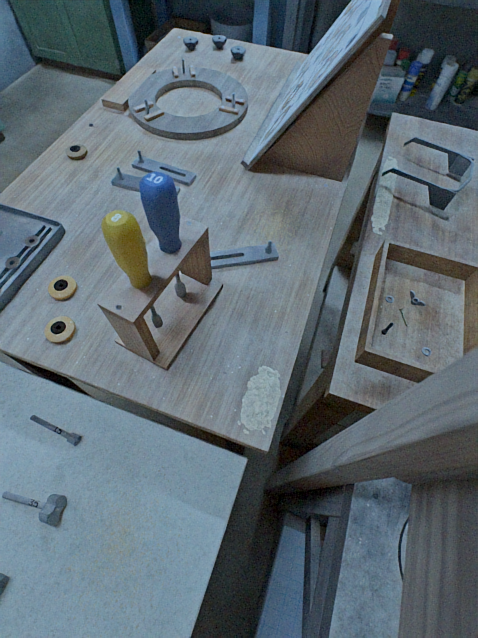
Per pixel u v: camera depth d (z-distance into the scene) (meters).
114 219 0.306
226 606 1.041
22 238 0.584
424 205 0.797
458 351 0.601
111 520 0.453
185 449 0.499
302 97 0.569
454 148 0.910
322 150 0.641
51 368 0.474
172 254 0.414
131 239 0.315
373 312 0.583
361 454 0.318
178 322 0.500
